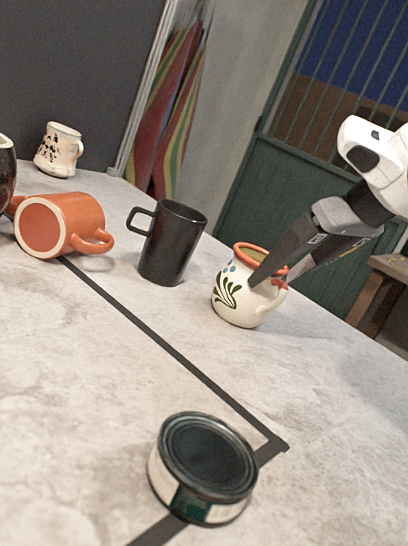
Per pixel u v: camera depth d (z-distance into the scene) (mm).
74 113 1045
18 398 394
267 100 2689
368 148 490
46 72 954
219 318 686
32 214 615
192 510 344
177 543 333
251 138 2756
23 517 307
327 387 628
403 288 2239
